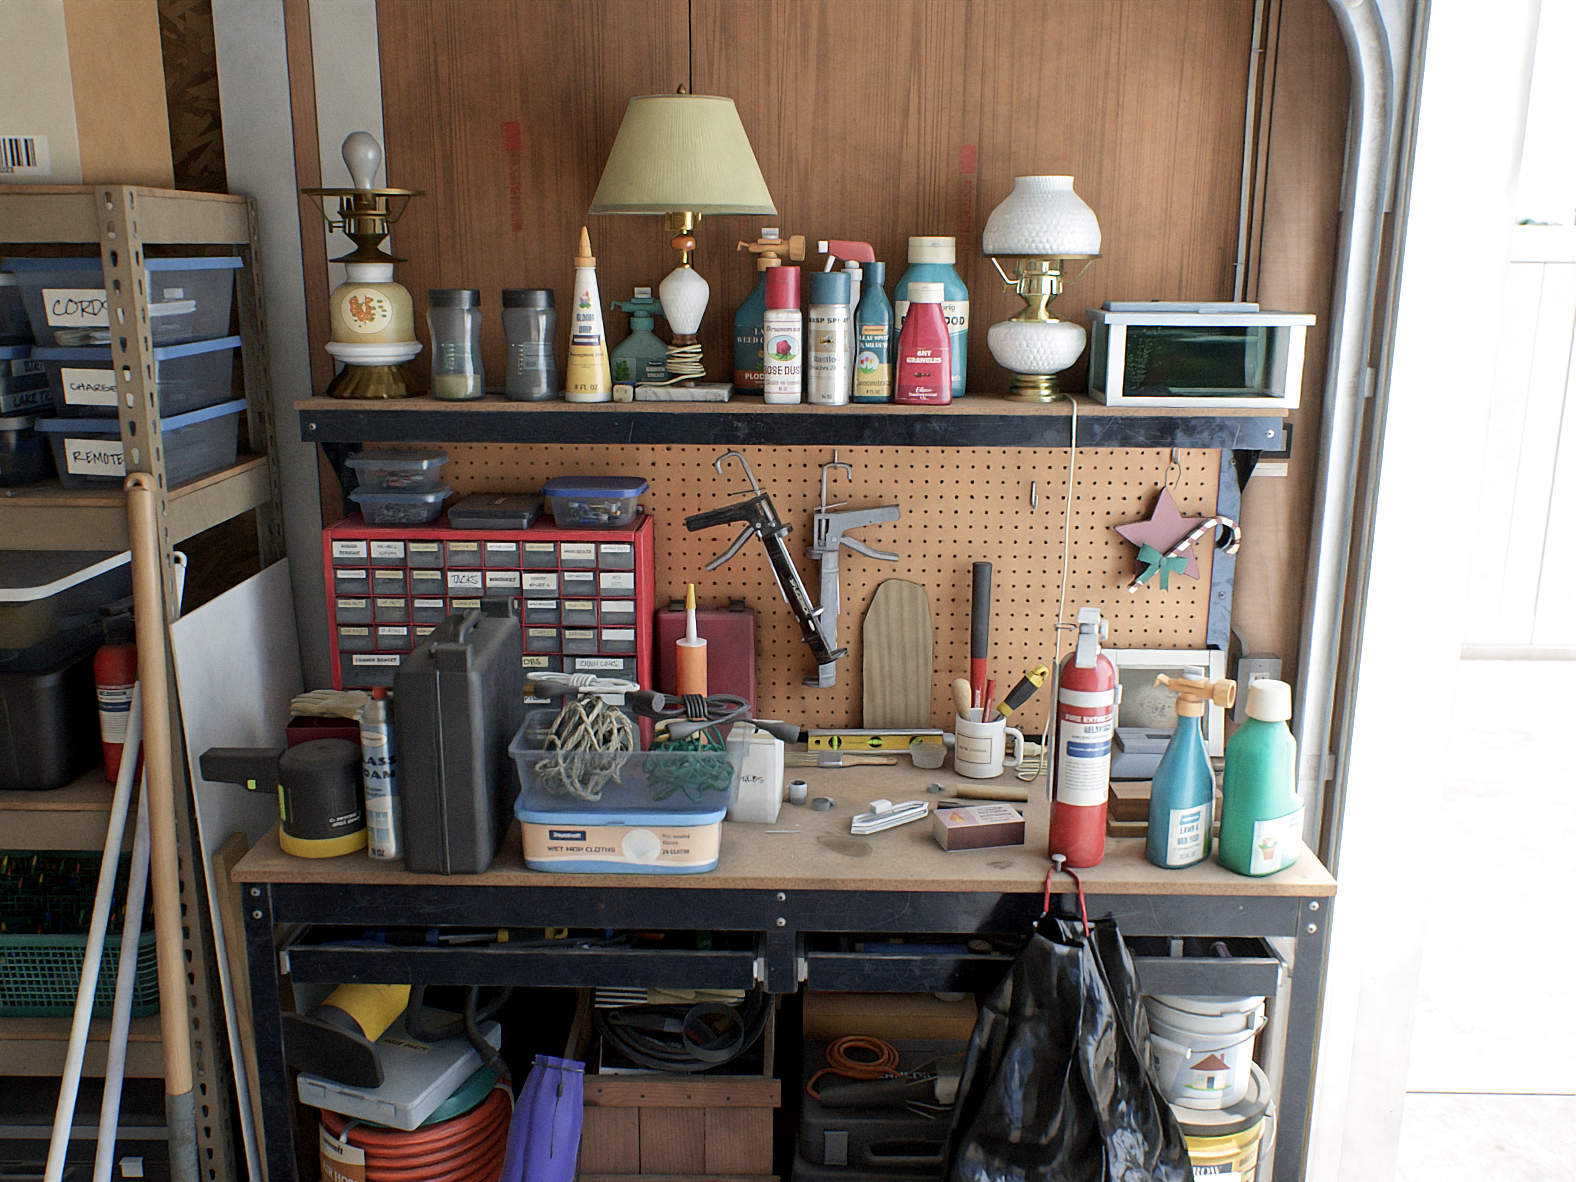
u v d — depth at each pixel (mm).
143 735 1974
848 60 2266
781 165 2306
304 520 2461
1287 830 1953
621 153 2090
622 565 2260
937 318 2134
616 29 2261
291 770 1977
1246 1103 2124
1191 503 2363
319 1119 2522
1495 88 2010
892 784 2281
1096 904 1956
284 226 2341
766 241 2243
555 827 1931
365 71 2284
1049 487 2361
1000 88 2271
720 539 2394
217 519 2178
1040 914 1961
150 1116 2292
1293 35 2240
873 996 2460
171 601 2019
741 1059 2296
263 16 2263
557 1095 2090
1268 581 2454
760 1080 2195
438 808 1908
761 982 2346
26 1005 2212
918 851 2029
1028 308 2212
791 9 2249
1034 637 2425
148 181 2120
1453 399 2116
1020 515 2374
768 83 2276
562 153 2309
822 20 2252
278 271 2359
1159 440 2159
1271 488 2415
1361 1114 2410
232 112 2299
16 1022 2205
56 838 2096
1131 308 2195
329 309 2374
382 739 1943
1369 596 2169
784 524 2312
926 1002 2442
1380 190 2068
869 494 2370
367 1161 2141
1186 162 2293
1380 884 2307
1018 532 2381
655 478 2371
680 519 2387
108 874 2047
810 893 1960
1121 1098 1962
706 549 2398
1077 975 1855
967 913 1963
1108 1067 1917
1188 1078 2096
